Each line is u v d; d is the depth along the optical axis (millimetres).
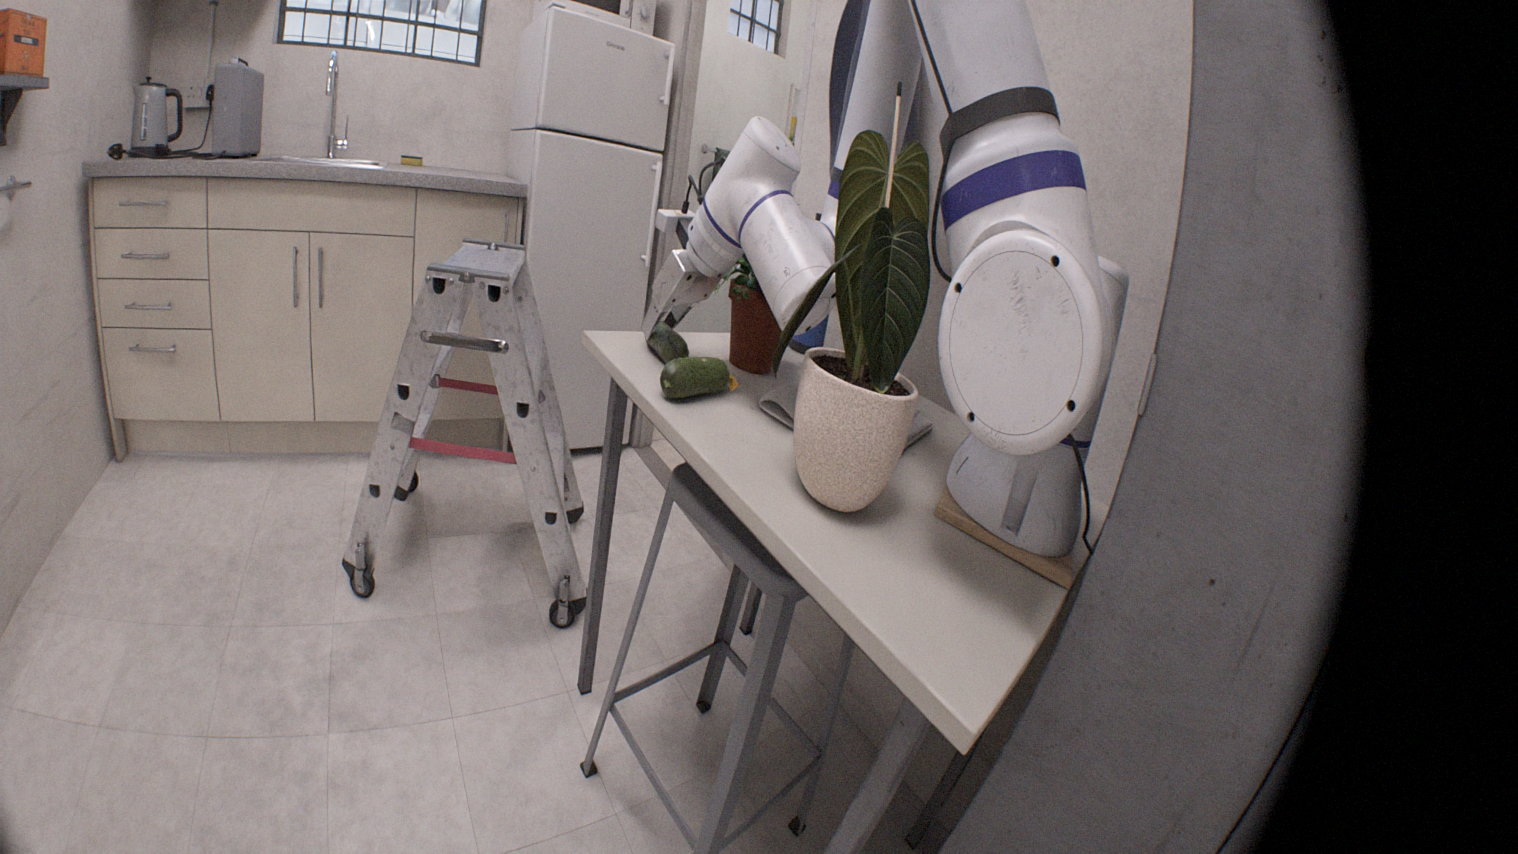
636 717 1069
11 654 508
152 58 1391
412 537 1466
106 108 1116
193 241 1269
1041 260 312
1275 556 170
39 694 503
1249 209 211
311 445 1677
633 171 1909
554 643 1232
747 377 876
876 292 473
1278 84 165
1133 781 260
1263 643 165
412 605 1228
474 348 1120
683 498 708
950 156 417
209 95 1518
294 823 644
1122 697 297
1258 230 203
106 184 1063
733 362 921
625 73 1794
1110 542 340
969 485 507
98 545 927
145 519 1101
